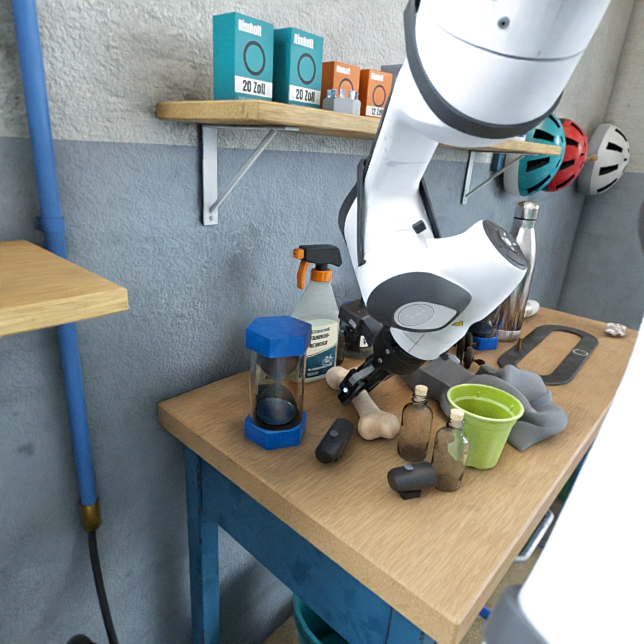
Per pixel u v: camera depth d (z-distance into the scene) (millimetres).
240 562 1011
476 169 1305
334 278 972
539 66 279
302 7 729
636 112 1999
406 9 323
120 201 606
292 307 902
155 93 598
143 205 630
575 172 1555
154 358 709
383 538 491
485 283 492
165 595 869
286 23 715
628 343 1088
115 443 699
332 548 502
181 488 822
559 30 264
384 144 459
